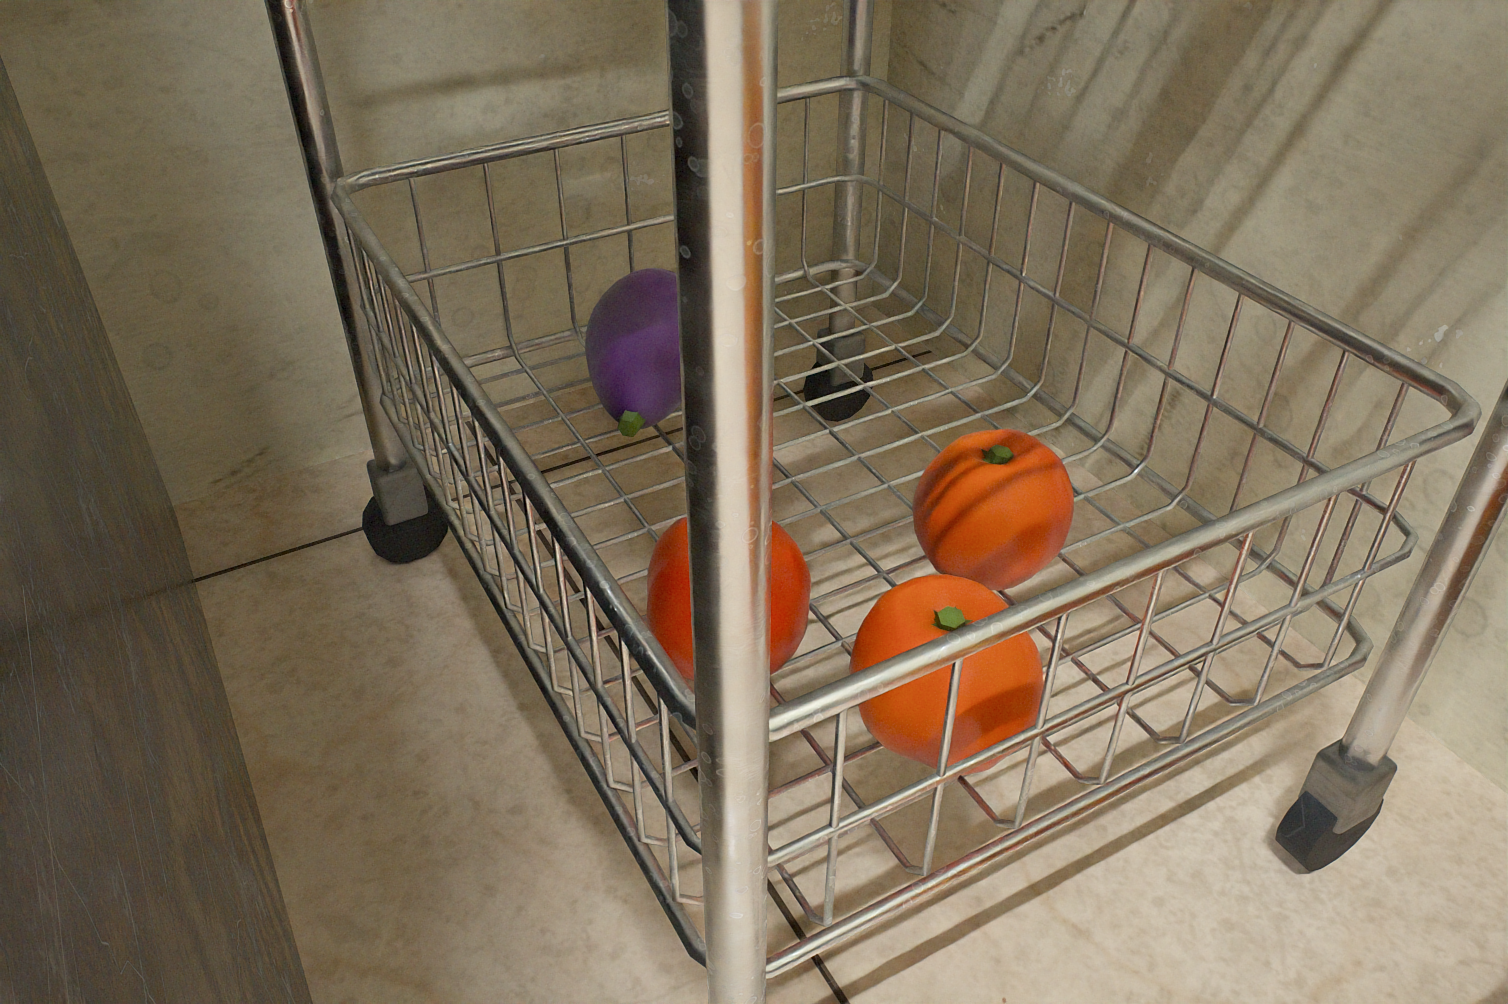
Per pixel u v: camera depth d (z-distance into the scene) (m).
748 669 0.237
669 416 0.567
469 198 0.686
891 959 0.471
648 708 0.574
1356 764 0.465
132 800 0.203
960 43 0.708
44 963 0.119
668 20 0.164
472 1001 0.457
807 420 0.767
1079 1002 0.457
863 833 0.517
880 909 0.356
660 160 0.733
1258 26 0.527
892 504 0.699
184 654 0.413
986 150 0.555
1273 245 0.555
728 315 0.186
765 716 0.251
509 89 0.663
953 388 0.584
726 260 0.181
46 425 0.258
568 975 0.466
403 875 0.501
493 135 0.673
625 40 0.680
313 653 0.604
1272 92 0.531
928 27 0.730
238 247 0.637
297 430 0.712
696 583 0.225
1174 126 0.585
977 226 0.746
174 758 0.283
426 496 0.641
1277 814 0.525
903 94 0.602
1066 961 0.470
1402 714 0.446
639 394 0.510
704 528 0.215
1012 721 0.375
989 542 0.441
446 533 0.659
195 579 0.648
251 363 0.675
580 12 0.659
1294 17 0.510
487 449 0.743
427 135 0.654
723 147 0.170
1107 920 0.484
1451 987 0.461
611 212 0.736
